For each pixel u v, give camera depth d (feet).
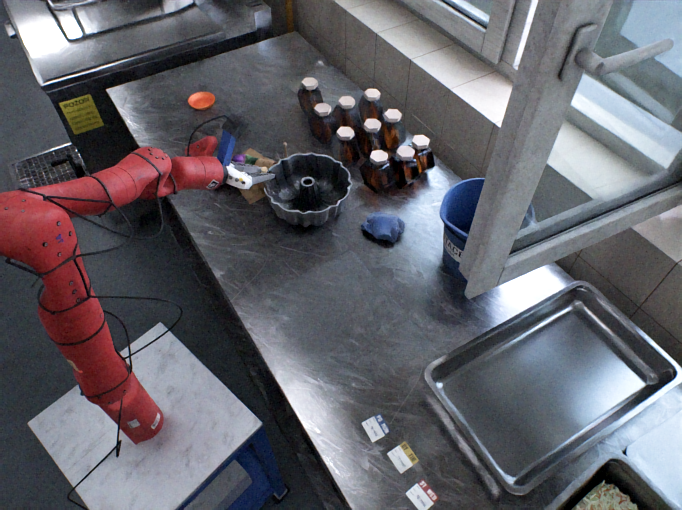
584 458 3.615
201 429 4.108
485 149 5.379
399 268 4.662
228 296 4.468
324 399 3.884
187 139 5.801
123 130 7.136
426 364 4.066
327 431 3.732
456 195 4.412
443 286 4.538
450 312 4.369
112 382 3.229
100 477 3.879
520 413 3.804
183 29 6.972
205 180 3.580
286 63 6.783
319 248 4.807
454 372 3.992
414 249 4.801
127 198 2.942
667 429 3.716
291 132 5.882
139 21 7.107
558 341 4.181
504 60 5.495
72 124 6.688
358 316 4.343
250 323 4.298
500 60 5.541
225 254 4.761
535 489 3.486
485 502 3.435
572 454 3.424
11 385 6.914
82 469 3.915
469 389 3.921
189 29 6.972
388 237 4.781
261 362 4.566
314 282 4.563
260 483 5.460
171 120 6.018
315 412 3.820
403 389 3.935
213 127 5.937
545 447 3.649
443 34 6.140
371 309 4.387
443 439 3.697
